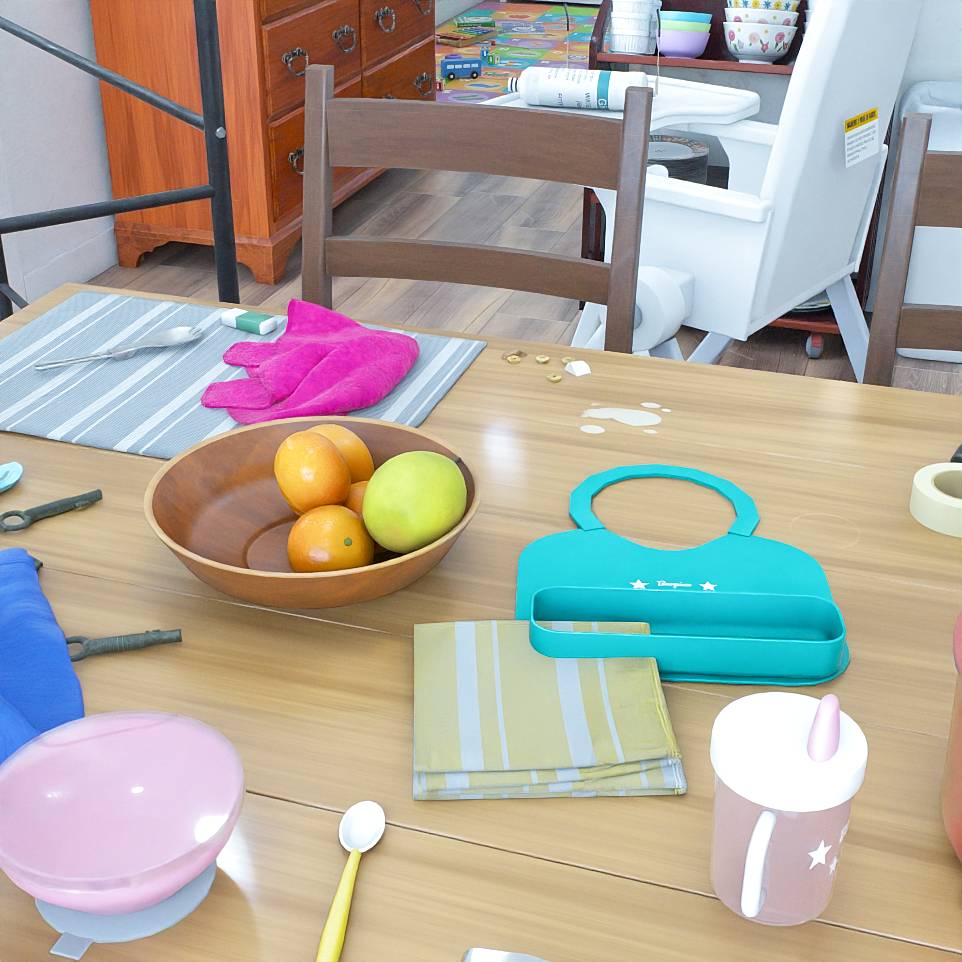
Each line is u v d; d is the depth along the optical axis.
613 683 0.862
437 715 0.835
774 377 1.304
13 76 3.269
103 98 3.570
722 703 0.870
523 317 3.466
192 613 0.954
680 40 3.057
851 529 1.059
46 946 0.695
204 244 3.653
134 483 1.115
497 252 1.635
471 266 1.653
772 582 0.988
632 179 1.547
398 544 0.926
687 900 0.725
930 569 1.010
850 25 1.723
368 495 0.928
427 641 0.896
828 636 0.919
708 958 0.691
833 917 0.715
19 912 0.714
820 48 1.709
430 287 3.645
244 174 3.544
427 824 0.773
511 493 1.105
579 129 1.560
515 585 0.987
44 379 1.284
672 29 3.057
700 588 0.980
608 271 1.588
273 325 1.380
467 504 0.980
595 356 1.344
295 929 0.706
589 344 1.913
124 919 0.703
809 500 1.098
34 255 3.449
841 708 0.867
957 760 0.722
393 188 4.412
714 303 1.894
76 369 1.305
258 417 1.199
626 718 0.832
